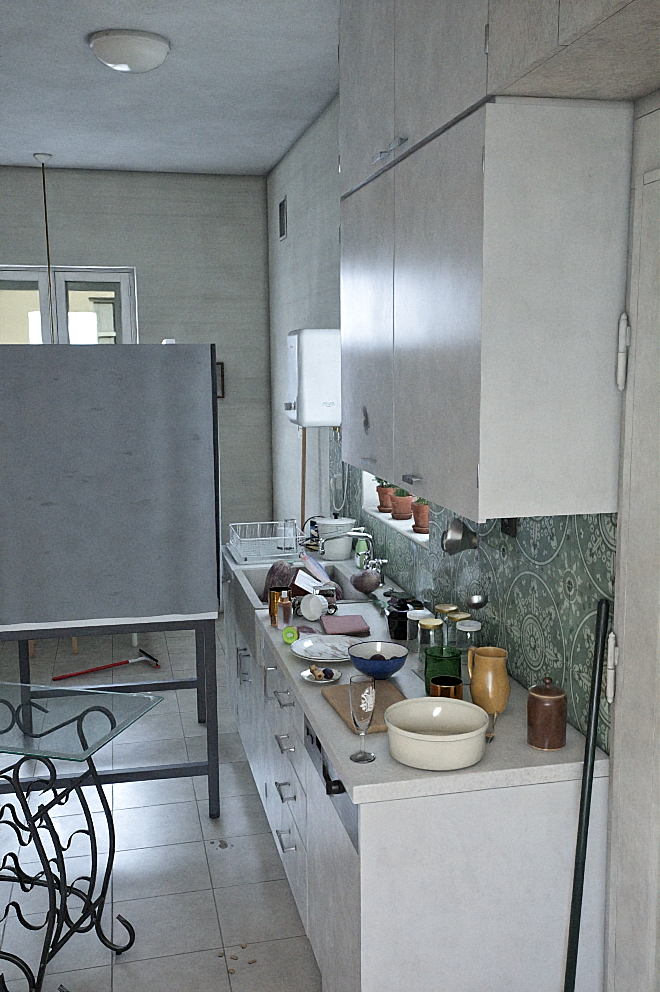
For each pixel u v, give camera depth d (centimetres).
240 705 407.8
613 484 203.4
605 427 201.1
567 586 231.7
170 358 344.5
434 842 206.2
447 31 204.5
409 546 356.2
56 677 535.5
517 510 199.3
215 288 638.7
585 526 221.6
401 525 377.5
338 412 423.1
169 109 462.7
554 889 214.5
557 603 237.4
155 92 432.9
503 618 271.3
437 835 206.1
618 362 195.0
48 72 402.8
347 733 227.9
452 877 208.4
